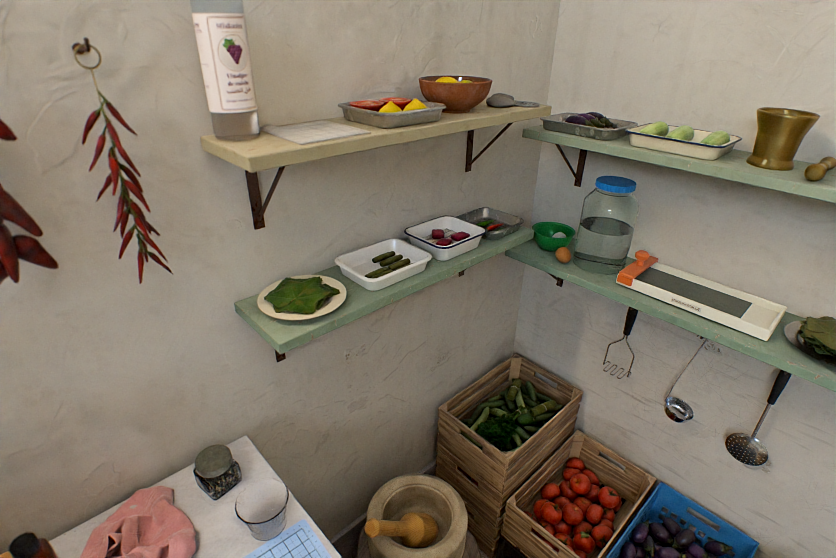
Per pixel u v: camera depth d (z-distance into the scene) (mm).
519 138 1397
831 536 1209
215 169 814
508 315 1755
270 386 1080
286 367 1093
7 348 691
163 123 731
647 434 1545
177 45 704
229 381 996
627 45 1206
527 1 1204
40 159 639
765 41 994
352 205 1054
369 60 947
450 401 1611
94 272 739
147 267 794
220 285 901
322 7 838
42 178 648
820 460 1175
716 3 1036
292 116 877
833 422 1127
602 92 1295
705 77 1100
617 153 1102
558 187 1497
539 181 1542
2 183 619
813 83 957
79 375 779
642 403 1521
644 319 1422
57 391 763
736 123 1084
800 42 951
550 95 1413
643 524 1447
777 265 1115
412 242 1150
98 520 859
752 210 1117
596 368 1614
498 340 1773
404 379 1441
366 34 920
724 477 1388
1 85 582
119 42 653
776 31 974
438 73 1086
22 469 767
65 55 616
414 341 1405
